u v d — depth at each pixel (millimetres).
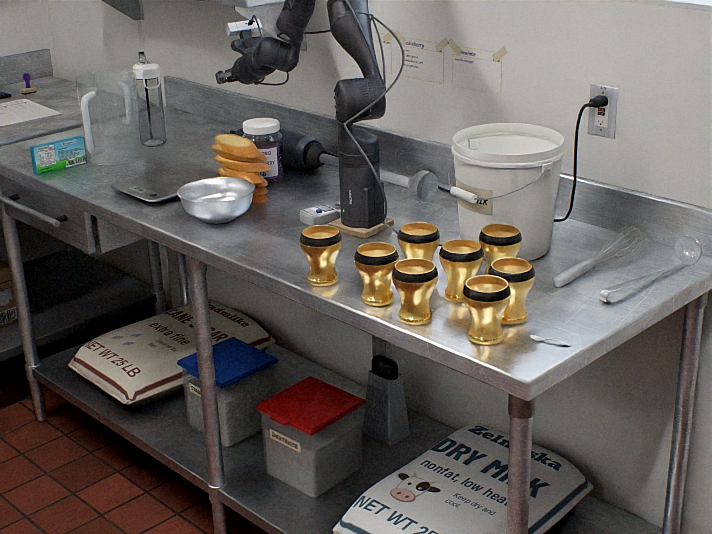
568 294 2090
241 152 2586
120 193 2727
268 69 2665
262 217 2536
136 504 3010
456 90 2636
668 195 2293
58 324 3592
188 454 2876
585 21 2313
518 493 1925
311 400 2710
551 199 2212
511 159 2127
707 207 2234
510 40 2472
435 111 2707
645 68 2242
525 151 2340
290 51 2588
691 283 2122
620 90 2301
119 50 3683
